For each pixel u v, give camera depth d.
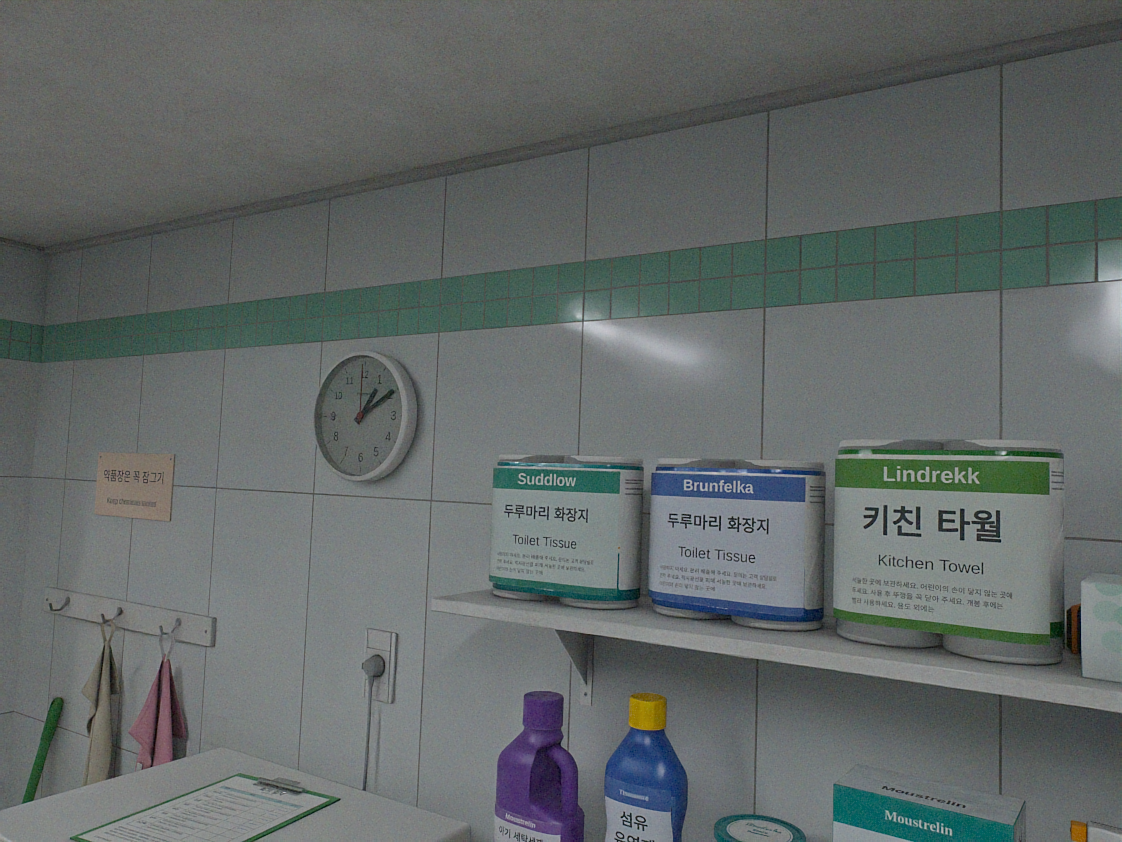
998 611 0.855
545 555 1.147
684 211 1.296
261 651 1.719
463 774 1.432
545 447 1.396
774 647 0.912
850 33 1.040
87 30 1.100
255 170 1.598
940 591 0.891
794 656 0.900
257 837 1.264
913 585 0.906
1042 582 0.843
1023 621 0.843
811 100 1.198
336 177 1.620
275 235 1.795
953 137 1.101
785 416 1.189
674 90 1.209
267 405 1.767
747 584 1.013
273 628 1.705
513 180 1.473
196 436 1.884
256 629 1.732
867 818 0.932
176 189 1.725
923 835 0.898
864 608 0.934
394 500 1.561
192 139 1.457
